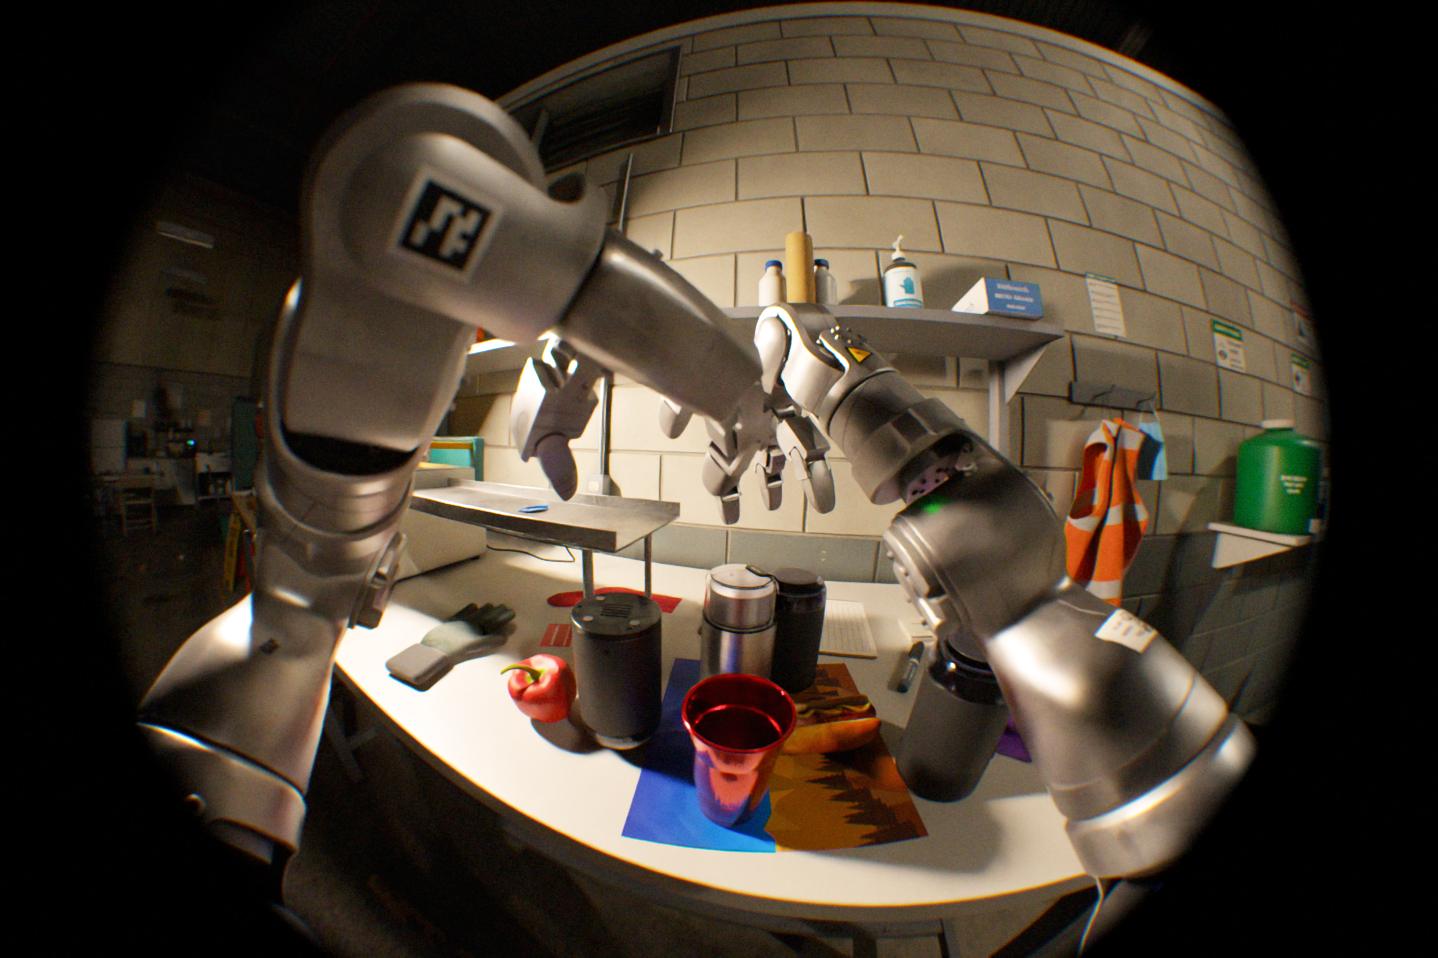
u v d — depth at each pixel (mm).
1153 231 455
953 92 630
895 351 688
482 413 1117
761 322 230
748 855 165
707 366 106
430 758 220
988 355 608
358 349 52
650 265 86
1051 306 621
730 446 163
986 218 659
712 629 346
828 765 256
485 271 57
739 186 850
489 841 536
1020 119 570
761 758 180
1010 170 614
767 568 853
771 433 302
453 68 2086
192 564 1078
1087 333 590
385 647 354
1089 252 561
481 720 281
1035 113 545
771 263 684
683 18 1955
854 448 168
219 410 2644
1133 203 469
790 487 835
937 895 100
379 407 61
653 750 282
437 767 218
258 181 2117
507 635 472
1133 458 497
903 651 456
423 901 285
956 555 102
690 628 564
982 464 116
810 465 244
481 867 447
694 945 338
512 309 68
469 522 392
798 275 601
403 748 634
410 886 308
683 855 165
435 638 382
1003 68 547
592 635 265
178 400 1877
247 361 3048
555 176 1038
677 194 902
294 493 64
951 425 131
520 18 1705
